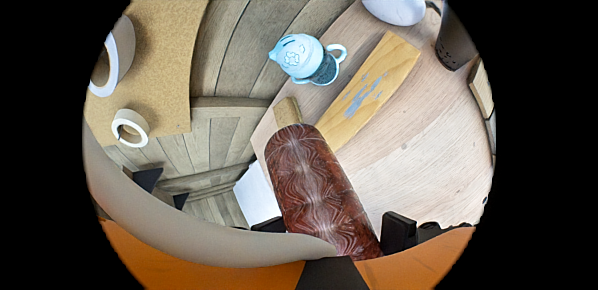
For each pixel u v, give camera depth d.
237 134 0.558
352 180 0.224
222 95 0.319
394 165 0.158
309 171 0.072
